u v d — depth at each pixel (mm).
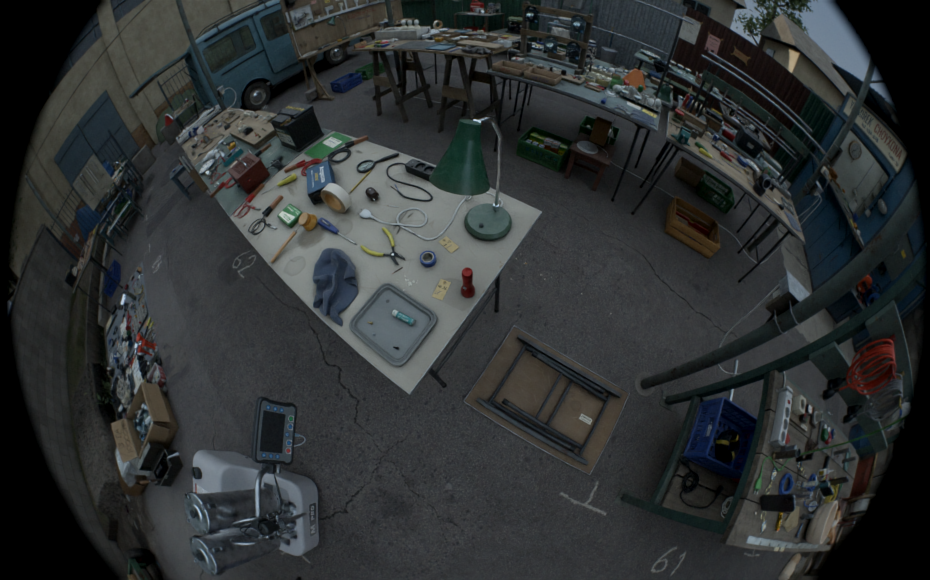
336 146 1139
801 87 1164
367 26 2880
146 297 1593
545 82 1445
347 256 796
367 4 2578
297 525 784
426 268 792
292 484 891
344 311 730
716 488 693
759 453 414
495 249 820
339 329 703
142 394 961
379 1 2673
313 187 910
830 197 1194
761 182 960
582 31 1310
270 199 991
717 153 1196
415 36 1854
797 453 281
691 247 1706
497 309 1479
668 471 811
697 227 1777
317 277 732
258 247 860
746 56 1645
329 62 3909
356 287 761
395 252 816
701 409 885
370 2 2585
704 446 720
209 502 440
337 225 888
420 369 651
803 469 296
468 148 496
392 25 2088
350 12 2494
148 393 958
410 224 876
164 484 748
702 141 1249
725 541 291
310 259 821
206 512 392
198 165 1303
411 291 757
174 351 1351
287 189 1013
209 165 1251
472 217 850
